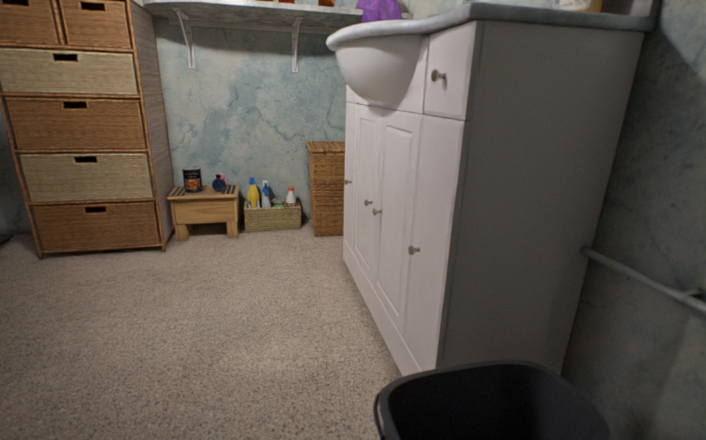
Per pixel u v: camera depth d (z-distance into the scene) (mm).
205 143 1964
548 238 748
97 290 1395
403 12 1715
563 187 718
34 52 1393
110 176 1583
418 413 659
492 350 809
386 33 766
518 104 641
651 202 663
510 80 623
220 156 2002
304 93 2002
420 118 792
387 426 543
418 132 804
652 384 677
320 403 922
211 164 2004
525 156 676
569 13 599
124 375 992
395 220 972
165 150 1852
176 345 1112
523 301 785
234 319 1245
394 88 862
